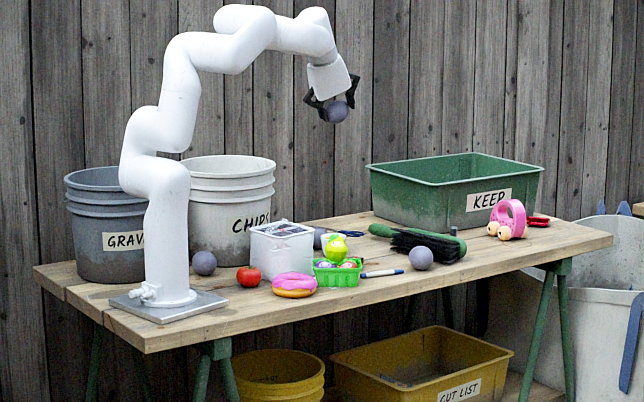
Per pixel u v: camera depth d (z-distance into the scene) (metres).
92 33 2.670
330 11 3.092
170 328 2.199
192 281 2.521
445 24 3.361
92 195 2.426
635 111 4.014
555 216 3.841
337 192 3.228
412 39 3.292
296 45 2.490
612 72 3.888
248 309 2.326
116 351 2.880
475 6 3.421
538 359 3.204
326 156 3.181
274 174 3.083
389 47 3.245
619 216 3.777
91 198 2.429
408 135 3.354
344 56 3.150
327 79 2.721
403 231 2.756
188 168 2.743
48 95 2.631
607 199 4.002
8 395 2.709
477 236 2.948
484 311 3.401
